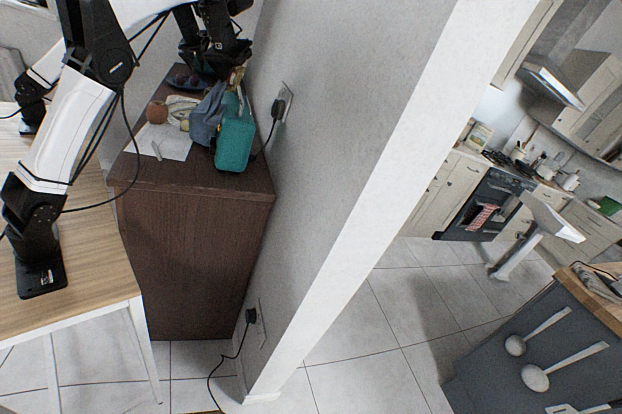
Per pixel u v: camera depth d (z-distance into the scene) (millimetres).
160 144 726
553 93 1955
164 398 905
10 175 346
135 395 872
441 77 314
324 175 524
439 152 399
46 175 350
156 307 914
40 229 368
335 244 472
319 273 517
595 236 2685
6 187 347
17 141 612
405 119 344
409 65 326
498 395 1034
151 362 640
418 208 2106
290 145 713
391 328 1567
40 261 401
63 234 469
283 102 752
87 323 994
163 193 635
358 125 429
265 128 975
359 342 1423
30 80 618
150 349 597
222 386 1025
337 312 650
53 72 632
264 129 987
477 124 1956
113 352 955
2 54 1123
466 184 2078
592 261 2679
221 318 1067
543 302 933
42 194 354
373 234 484
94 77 339
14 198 342
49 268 399
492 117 2463
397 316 1656
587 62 2042
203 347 1128
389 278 1915
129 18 337
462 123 373
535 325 948
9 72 1174
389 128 359
